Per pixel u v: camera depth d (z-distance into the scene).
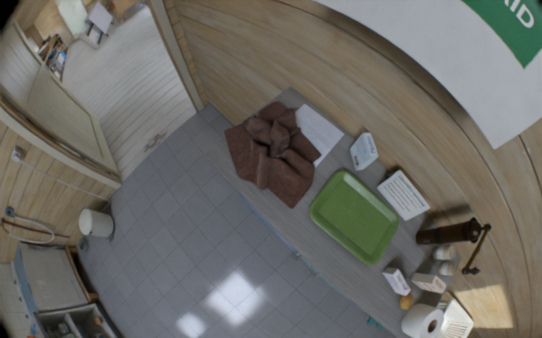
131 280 1.094
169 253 1.199
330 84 0.501
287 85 0.653
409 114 0.369
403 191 0.470
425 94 0.300
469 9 0.067
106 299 0.992
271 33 0.496
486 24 0.062
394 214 0.500
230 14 0.537
